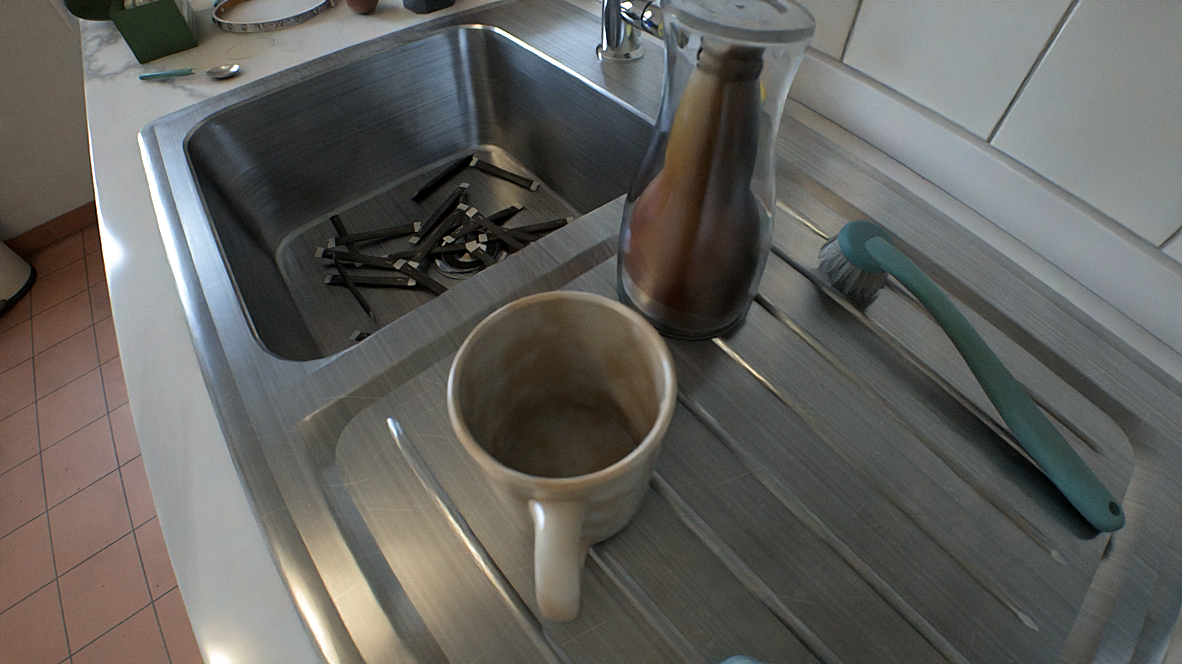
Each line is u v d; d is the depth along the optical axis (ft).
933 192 1.346
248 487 0.754
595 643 0.685
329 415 0.853
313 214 1.887
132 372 0.875
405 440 0.845
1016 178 1.173
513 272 1.066
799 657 0.681
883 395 0.950
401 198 2.010
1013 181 1.183
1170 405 0.944
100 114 1.444
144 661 2.791
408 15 1.901
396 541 0.752
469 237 1.834
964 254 1.188
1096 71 0.954
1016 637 0.693
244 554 0.702
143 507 3.397
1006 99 1.136
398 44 1.723
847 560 0.763
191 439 0.806
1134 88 0.914
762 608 0.723
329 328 1.613
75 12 1.792
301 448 0.808
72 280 4.706
